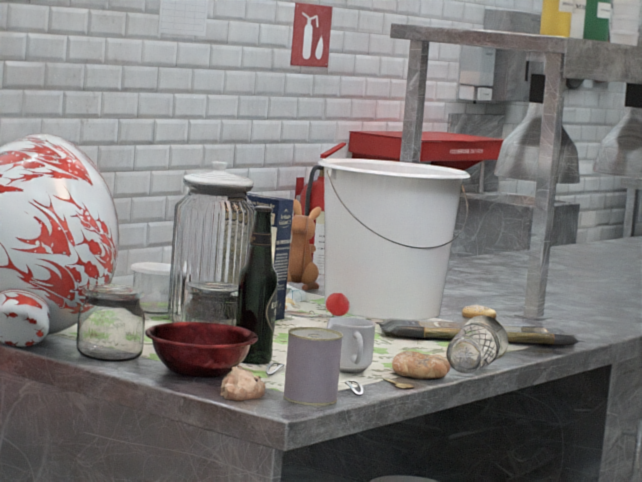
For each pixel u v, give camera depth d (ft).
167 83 14.938
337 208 9.276
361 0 17.295
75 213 7.554
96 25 14.054
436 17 18.570
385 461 10.306
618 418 9.514
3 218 7.437
